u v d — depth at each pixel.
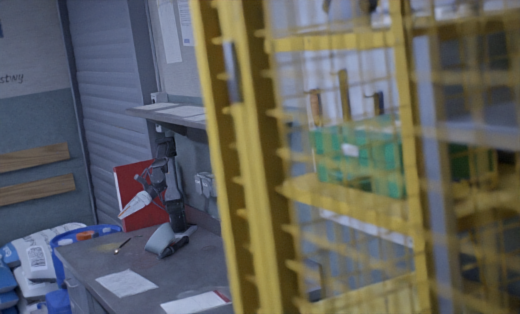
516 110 1.219
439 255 1.274
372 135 1.644
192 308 2.652
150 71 3.901
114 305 2.799
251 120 1.008
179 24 3.472
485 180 0.647
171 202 3.575
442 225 1.251
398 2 1.307
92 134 5.226
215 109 1.125
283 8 2.575
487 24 1.388
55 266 4.295
